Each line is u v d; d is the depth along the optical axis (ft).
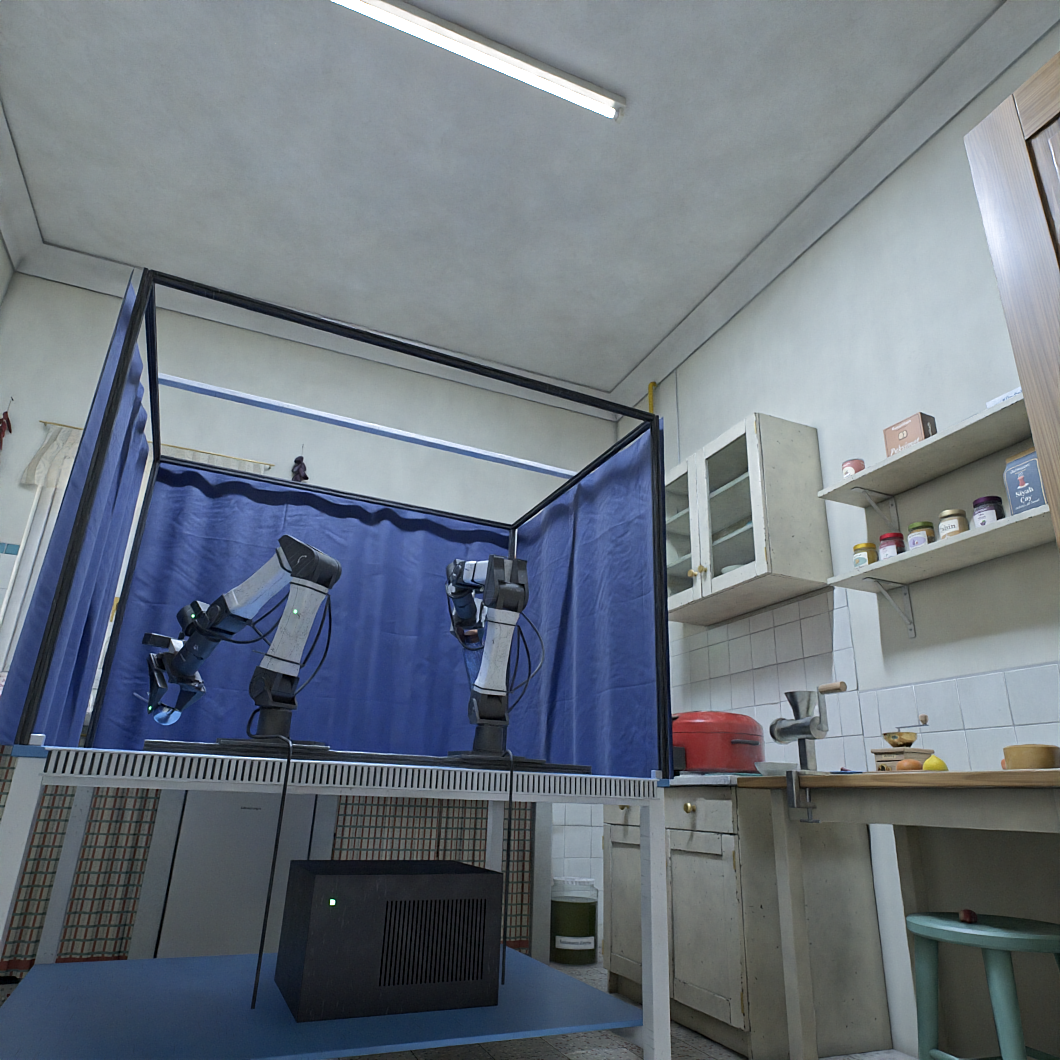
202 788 4.243
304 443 12.416
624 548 6.976
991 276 7.563
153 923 8.013
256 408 12.272
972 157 5.094
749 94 8.629
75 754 3.930
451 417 13.722
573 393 6.325
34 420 10.859
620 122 9.041
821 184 9.776
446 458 13.409
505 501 13.620
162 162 9.850
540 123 9.091
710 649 10.940
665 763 5.610
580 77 8.498
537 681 8.274
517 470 13.936
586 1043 6.994
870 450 8.694
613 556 7.063
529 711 8.282
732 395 11.537
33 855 7.840
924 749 6.972
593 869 12.089
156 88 8.812
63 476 10.676
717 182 9.858
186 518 7.825
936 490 7.749
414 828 9.405
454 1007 5.165
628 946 8.581
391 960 5.081
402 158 9.659
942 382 7.906
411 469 13.059
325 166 9.823
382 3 7.651
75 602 5.269
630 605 6.714
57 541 4.462
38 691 4.017
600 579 7.260
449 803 9.760
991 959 4.692
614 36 8.031
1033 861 6.234
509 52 8.156
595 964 10.449
